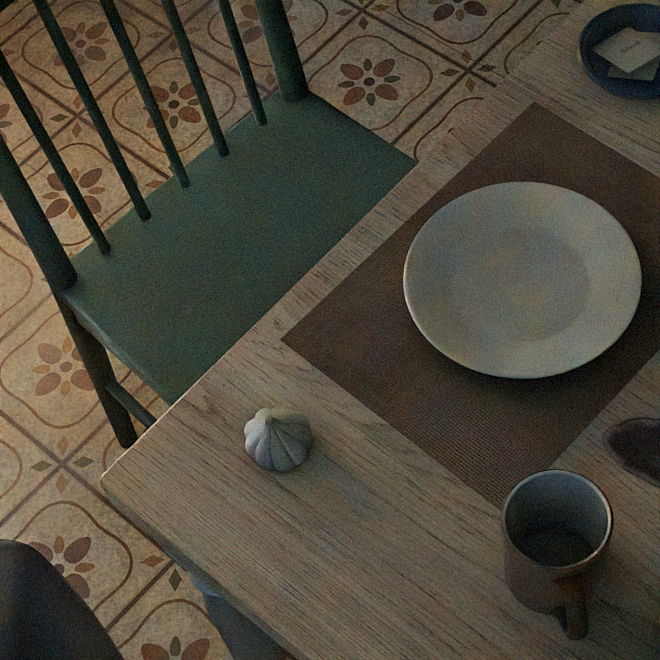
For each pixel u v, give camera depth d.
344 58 2.417
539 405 1.189
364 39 2.435
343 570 1.135
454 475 1.167
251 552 1.151
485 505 1.151
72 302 1.660
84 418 2.106
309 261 1.653
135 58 1.577
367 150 1.728
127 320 1.638
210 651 1.899
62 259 1.638
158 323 1.631
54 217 2.307
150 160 2.347
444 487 1.163
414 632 1.102
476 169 1.325
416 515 1.152
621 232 1.245
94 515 2.022
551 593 1.053
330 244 1.662
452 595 1.114
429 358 1.224
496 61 2.378
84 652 1.315
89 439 2.087
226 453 1.200
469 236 1.274
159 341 1.618
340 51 2.427
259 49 2.449
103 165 2.353
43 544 2.007
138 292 1.656
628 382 1.194
